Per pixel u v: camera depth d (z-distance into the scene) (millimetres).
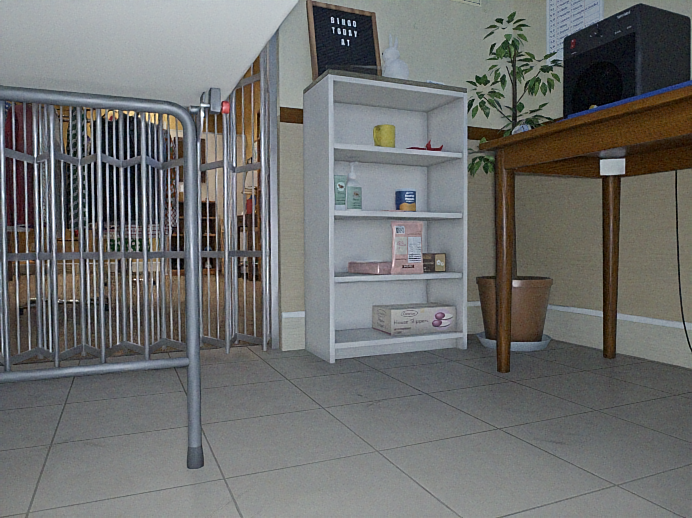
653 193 1827
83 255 1786
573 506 817
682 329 1727
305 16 2049
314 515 797
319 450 1051
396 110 2193
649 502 826
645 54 1521
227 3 599
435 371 1697
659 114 1156
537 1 2314
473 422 1210
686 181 1718
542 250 2320
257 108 6986
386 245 2192
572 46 1728
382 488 885
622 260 1947
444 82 2314
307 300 2029
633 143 1217
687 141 1541
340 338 1925
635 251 1897
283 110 2018
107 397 1419
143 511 809
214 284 5451
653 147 1640
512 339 2035
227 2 597
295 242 2060
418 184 2246
